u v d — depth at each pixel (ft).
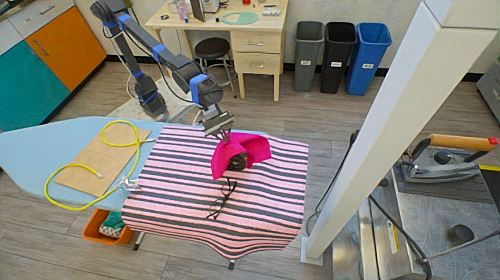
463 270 1.843
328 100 7.280
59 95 7.492
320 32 6.725
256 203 2.314
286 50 7.738
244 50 6.047
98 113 7.588
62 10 7.295
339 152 6.050
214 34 7.747
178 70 2.154
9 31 5.993
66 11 7.424
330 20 6.730
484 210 2.122
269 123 6.835
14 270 4.742
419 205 2.192
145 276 4.536
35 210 5.566
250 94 7.686
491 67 6.541
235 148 2.272
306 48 6.302
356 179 1.964
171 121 3.943
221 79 8.287
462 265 1.865
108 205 2.402
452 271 1.845
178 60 2.210
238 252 2.253
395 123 1.390
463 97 6.993
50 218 5.414
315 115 6.918
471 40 0.955
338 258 3.935
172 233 2.390
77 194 2.504
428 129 6.327
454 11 0.886
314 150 6.140
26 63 6.477
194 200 2.372
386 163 1.715
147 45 2.436
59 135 3.073
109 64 9.386
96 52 8.691
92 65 8.581
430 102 1.229
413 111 1.296
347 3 6.302
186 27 5.752
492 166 5.487
